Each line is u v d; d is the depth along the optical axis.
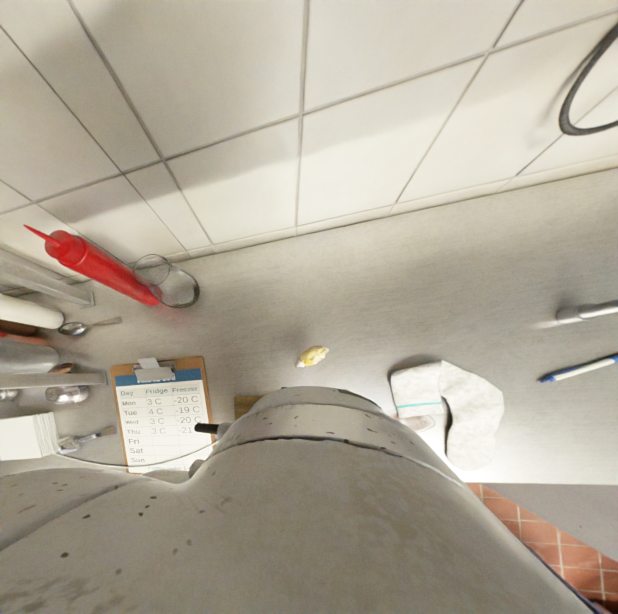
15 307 0.388
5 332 0.449
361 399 0.097
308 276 0.364
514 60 0.172
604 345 0.291
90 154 0.216
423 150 0.240
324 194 0.288
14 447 0.467
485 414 0.309
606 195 0.282
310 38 0.152
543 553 1.056
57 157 0.216
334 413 0.055
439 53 0.165
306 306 0.368
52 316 0.449
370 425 0.051
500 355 0.315
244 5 0.137
